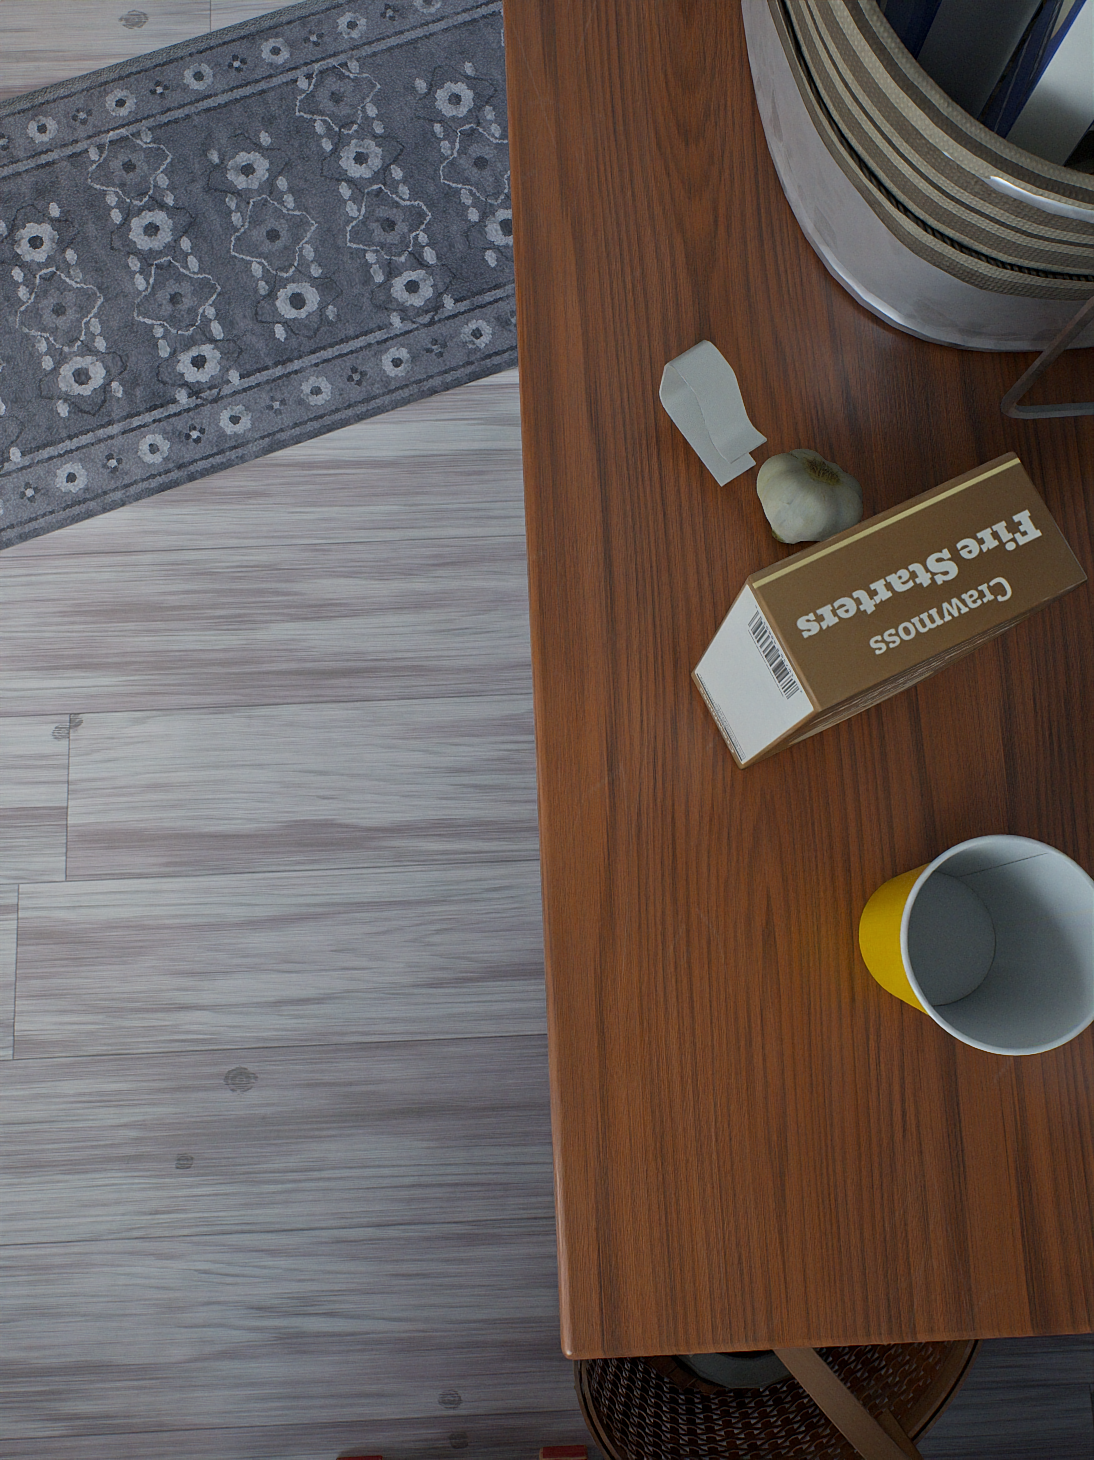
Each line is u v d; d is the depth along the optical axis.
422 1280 1.167
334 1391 1.149
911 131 0.389
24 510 1.296
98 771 1.251
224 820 1.243
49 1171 1.182
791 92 0.482
